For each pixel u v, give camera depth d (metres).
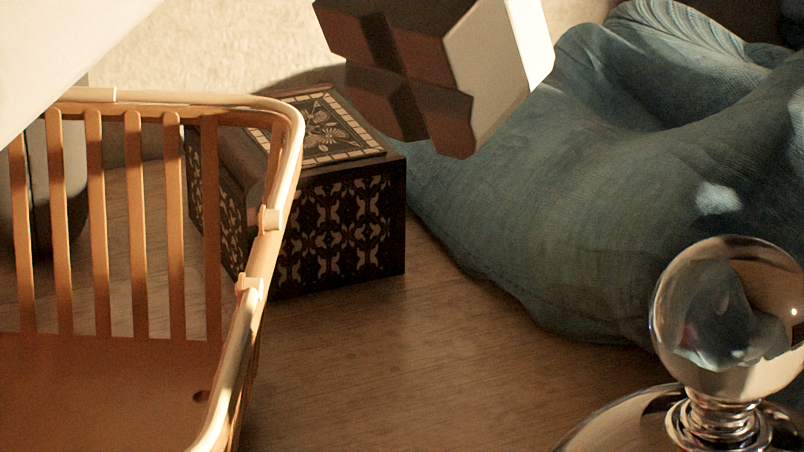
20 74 0.103
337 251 0.484
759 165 0.417
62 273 0.435
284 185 0.369
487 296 0.487
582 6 0.626
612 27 0.569
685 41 0.556
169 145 0.420
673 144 0.442
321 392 0.439
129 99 0.417
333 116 0.505
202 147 0.419
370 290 0.489
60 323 0.440
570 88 0.573
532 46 0.162
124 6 0.108
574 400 0.437
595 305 0.453
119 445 0.411
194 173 0.513
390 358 0.455
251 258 0.346
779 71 0.438
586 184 0.456
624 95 0.555
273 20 0.570
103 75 0.552
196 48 0.562
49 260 0.504
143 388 0.434
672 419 0.299
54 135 0.421
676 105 0.553
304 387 0.442
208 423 0.284
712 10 0.655
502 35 0.157
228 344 0.309
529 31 0.161
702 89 0.539
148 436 0.415
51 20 0.103
